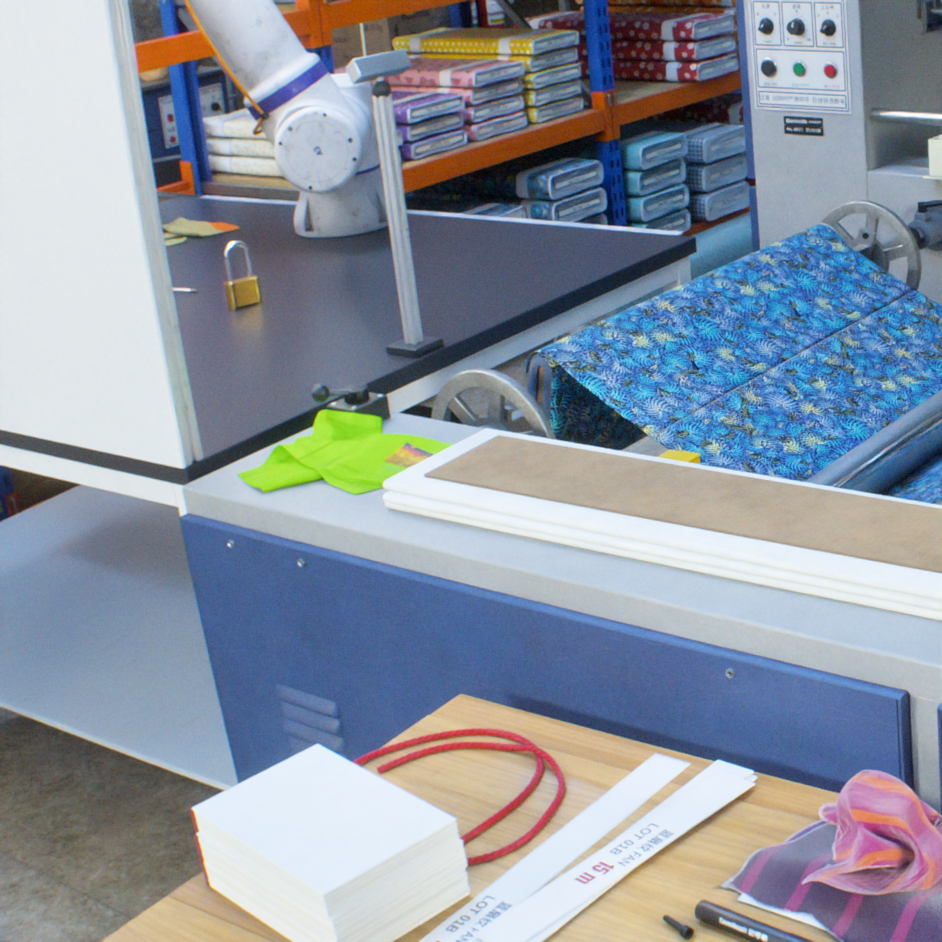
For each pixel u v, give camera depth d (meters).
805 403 2.437
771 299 2.629
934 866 1.333
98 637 2.783
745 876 1.381
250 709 1.986
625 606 1.633
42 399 2.148
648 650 1.617
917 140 3.504
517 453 1.888
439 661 1.776
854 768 1.541
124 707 2.555
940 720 1.474
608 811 1.489
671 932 1.325
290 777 1.413
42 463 2.225
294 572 1.849
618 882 1.390
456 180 4.923
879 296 2.766
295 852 1.308
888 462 1.999
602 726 1.686
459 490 1.804
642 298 4.722
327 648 1.866
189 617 2.847
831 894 1.343
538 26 5.535
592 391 2.272
